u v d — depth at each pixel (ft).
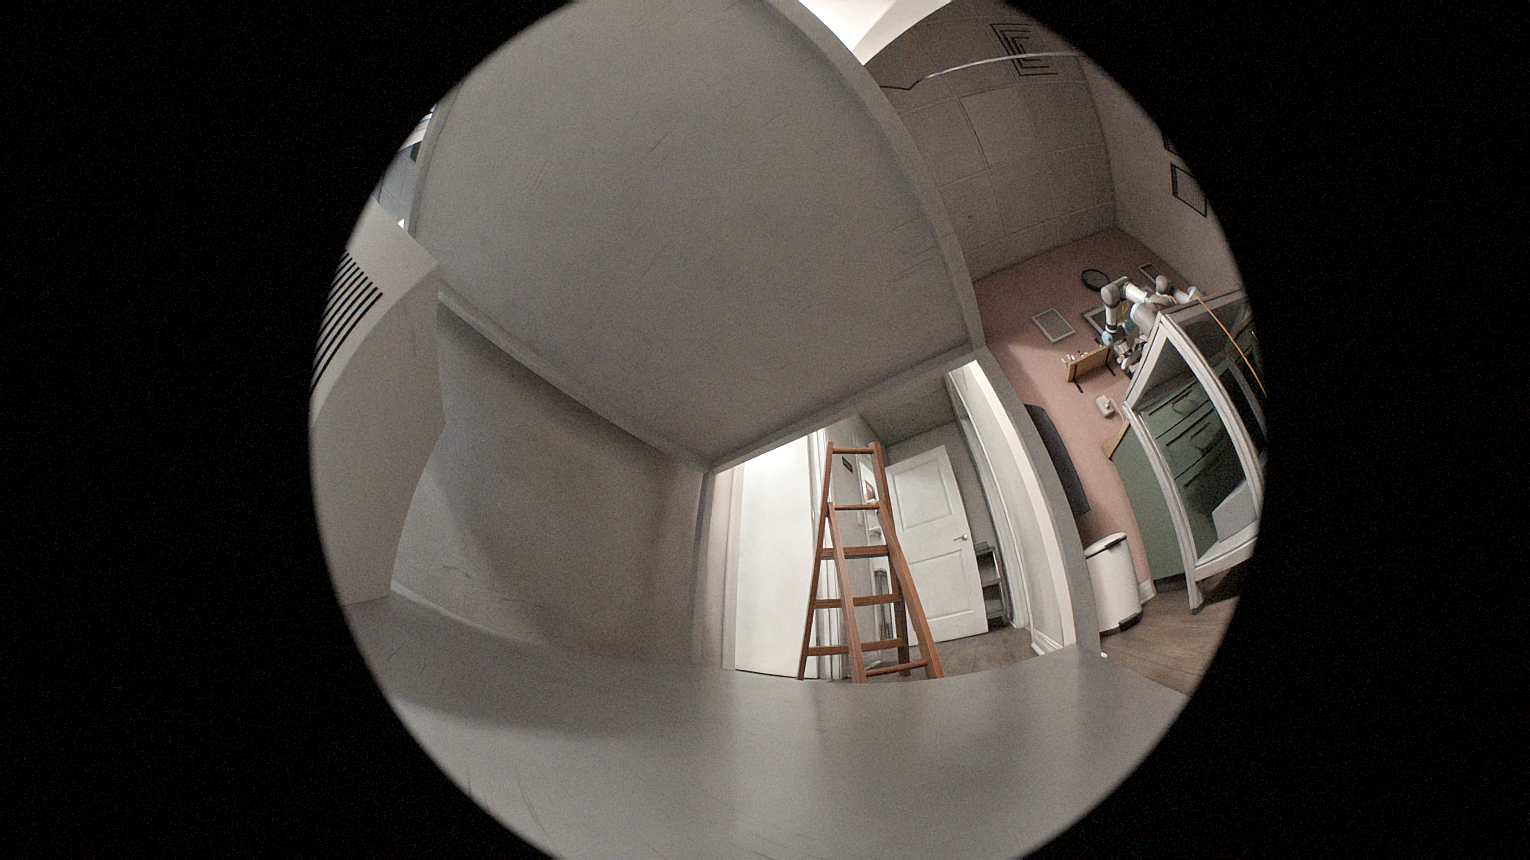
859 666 2.335
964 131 3.333
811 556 5.713
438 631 0.387
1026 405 3.567
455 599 0.895
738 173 1.040
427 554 0.820
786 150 0.952
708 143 0.895
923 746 0.420
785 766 0.414
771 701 1.025
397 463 0.379
